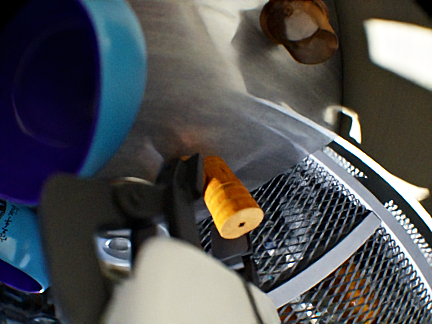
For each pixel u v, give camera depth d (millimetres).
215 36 73
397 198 169
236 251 110
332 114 157
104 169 106
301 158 190
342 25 71
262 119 132
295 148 173
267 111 128
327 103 143
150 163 121
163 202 57
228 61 89
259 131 140
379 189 208
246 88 108
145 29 56
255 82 106
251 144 147
